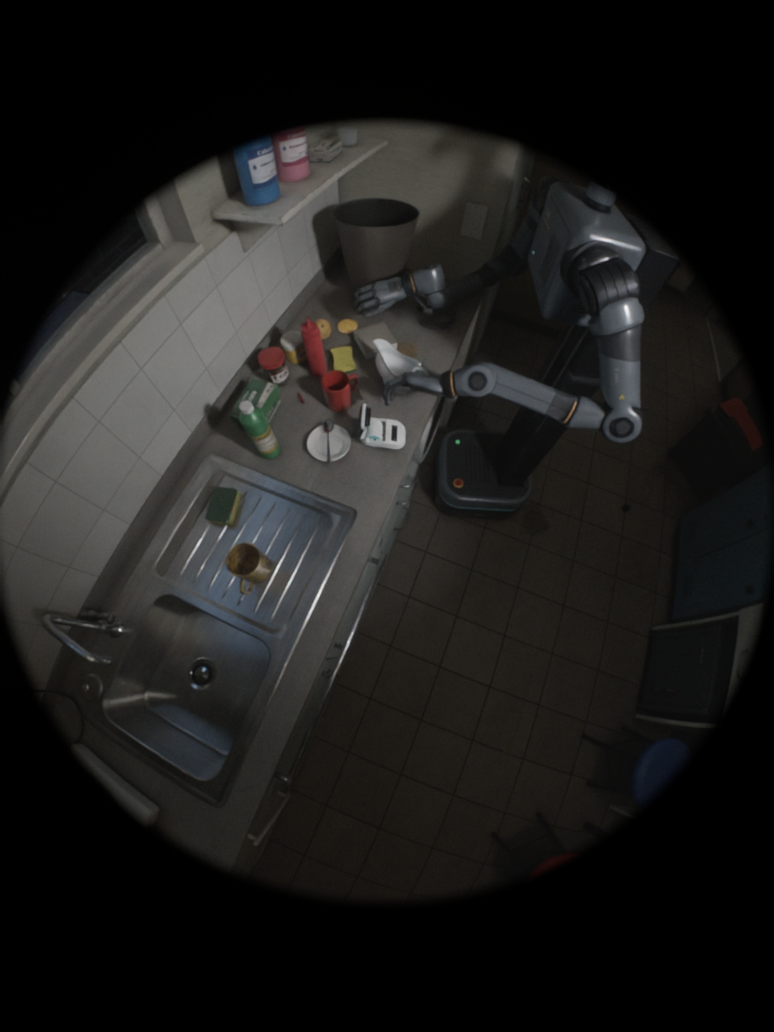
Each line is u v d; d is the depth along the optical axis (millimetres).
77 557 703
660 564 1766
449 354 1110
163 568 840
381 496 918
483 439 1754
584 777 1390
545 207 725
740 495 1371
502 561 1773
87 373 592
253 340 1031
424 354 1109
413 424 1005
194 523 891
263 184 636
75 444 616
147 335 681
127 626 782
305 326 920
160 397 784
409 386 882
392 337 1096
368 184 1040
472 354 1999
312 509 906
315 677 755
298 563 850
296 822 1329
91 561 745
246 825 633
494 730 1479
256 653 908
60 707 700
